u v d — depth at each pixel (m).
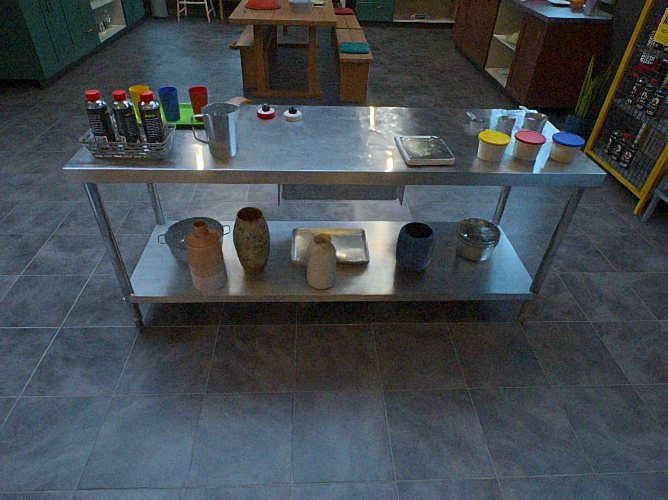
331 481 1.425
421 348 1.875
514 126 1.808
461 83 4.849
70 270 2.186
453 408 1.653
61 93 4.160
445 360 1.829
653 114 2.787
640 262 2.406
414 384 1.731
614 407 1.679
